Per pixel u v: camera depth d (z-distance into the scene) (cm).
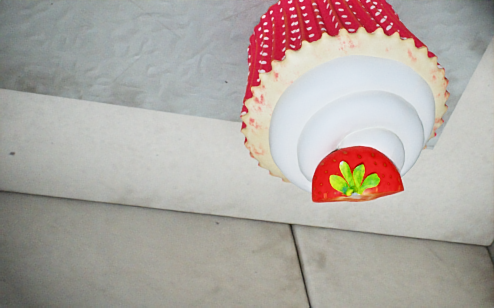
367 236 50.4
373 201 49.3
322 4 40.7
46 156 44.6
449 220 50.9
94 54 41.9
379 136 38.4
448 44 44.5
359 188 37.2
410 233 50.9
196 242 46.8
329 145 38.4
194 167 46.3
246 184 47.4
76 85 42.6
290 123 38.6
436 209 50.3
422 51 39.4
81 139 44.4
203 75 43.4
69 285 43.1
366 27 39.1
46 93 42.6
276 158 39.6
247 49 42.8
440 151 48.1
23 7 40.2
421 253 50.7
